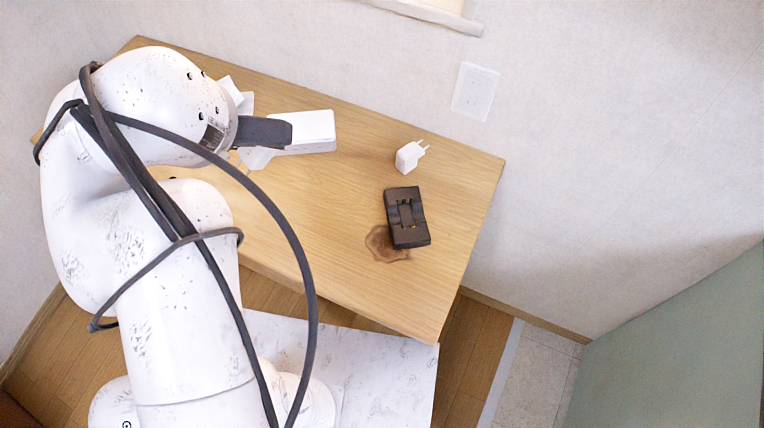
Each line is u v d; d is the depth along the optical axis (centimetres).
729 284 72.0
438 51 69.5
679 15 46.0
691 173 64.1
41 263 127.8
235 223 74.9
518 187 88.5
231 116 32.6
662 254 83.5
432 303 68.2
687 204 69.7
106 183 27.8
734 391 58.4
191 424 21.5
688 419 67.2
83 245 22.9
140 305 22.3
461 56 68.2
